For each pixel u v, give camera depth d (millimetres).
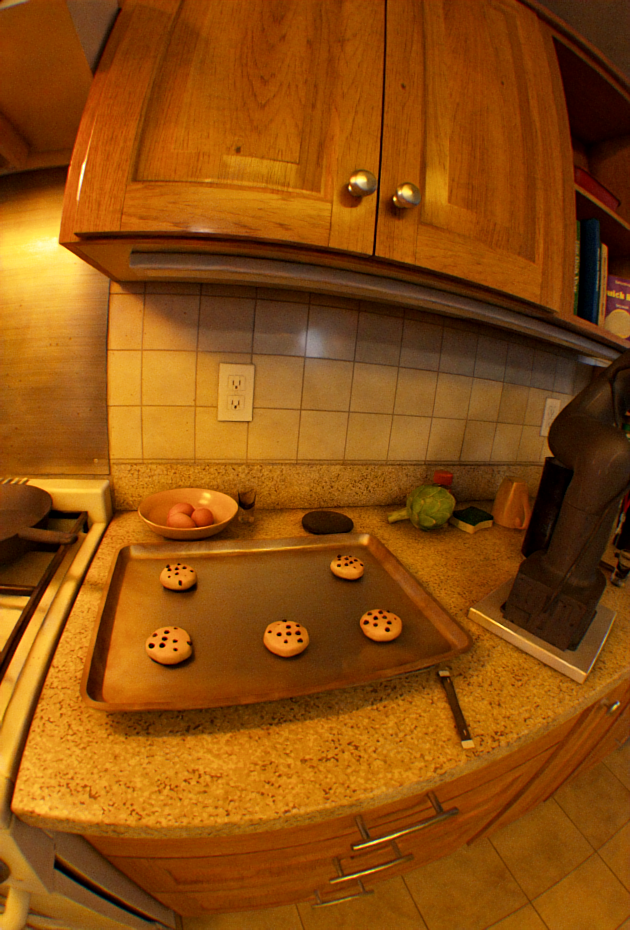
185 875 312
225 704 292
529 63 349
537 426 969
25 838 158
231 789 237
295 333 724
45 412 630
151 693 306
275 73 304
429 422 865
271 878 360
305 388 764
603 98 479
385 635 407
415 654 394
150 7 218
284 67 303
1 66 188
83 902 178
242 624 426
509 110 379
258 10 257
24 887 129
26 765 202
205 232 357
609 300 710
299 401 769
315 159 361
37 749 222
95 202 311
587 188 533
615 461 358
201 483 752
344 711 333
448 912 481
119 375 658
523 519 802
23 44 168
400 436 855
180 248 402
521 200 434
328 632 427
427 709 335
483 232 441
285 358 735
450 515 730
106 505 664
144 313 636
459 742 290
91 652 318
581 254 609
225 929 441
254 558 577
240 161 340
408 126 363
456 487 929
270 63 297
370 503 872
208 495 740
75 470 680
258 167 348
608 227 617
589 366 970
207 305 664
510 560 654
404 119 359
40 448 646
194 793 228
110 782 217
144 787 222
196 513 655
